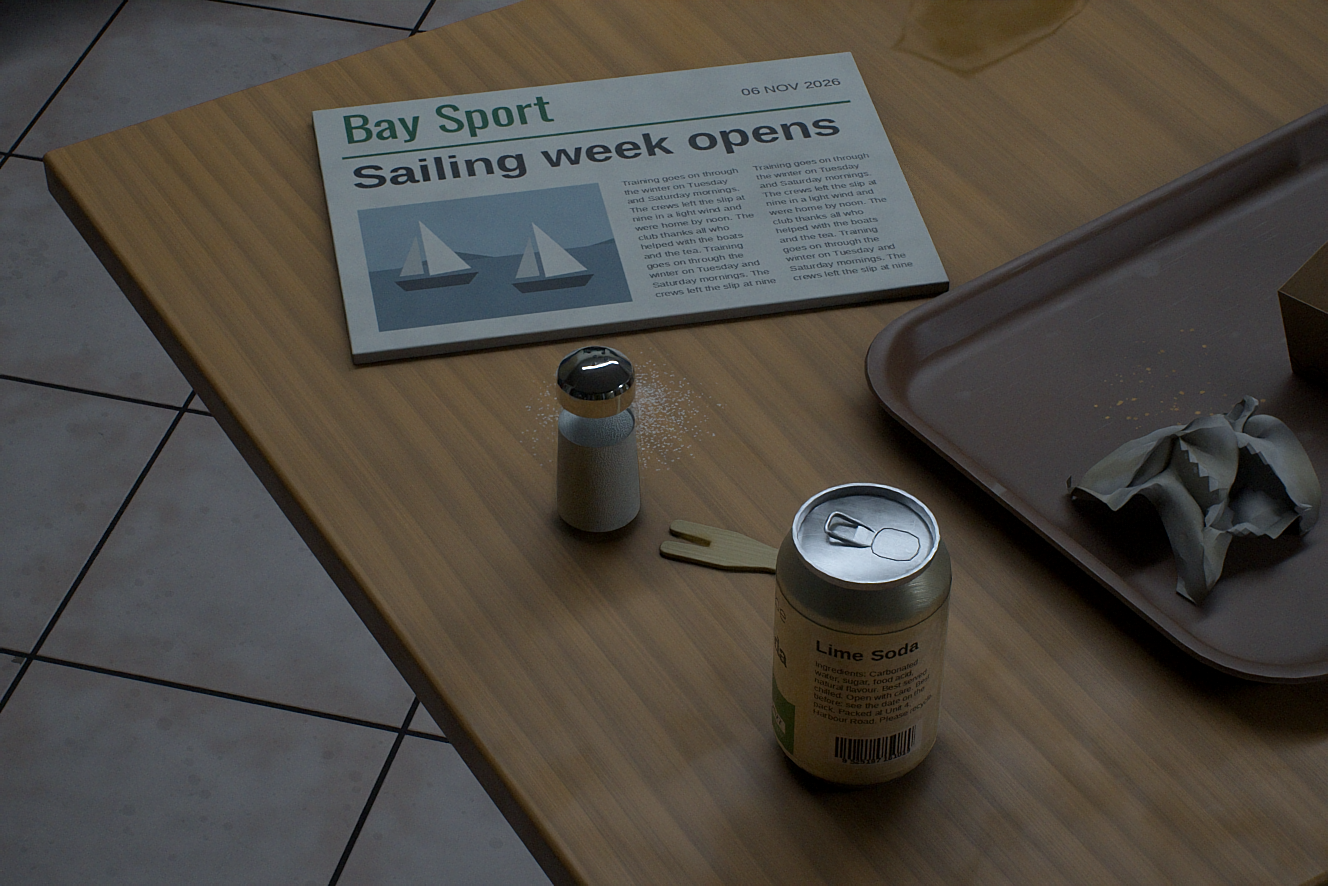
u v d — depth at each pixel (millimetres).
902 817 1104
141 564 2284
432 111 1459
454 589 1202
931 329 1308
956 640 1177
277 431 1280
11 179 2683
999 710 1147
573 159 1426
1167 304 1340
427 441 1274
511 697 1154
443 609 1193
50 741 2138
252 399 1297
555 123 1450
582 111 1458
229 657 2204
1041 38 1518
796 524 1063
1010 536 1225
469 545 1223
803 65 1488
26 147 2722
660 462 1263
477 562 1215
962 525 1230
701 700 1152
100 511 2332
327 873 2039
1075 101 1474
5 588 2264
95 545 2301
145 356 2483
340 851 2054
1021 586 1201
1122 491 1202
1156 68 1496
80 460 2380
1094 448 1262
